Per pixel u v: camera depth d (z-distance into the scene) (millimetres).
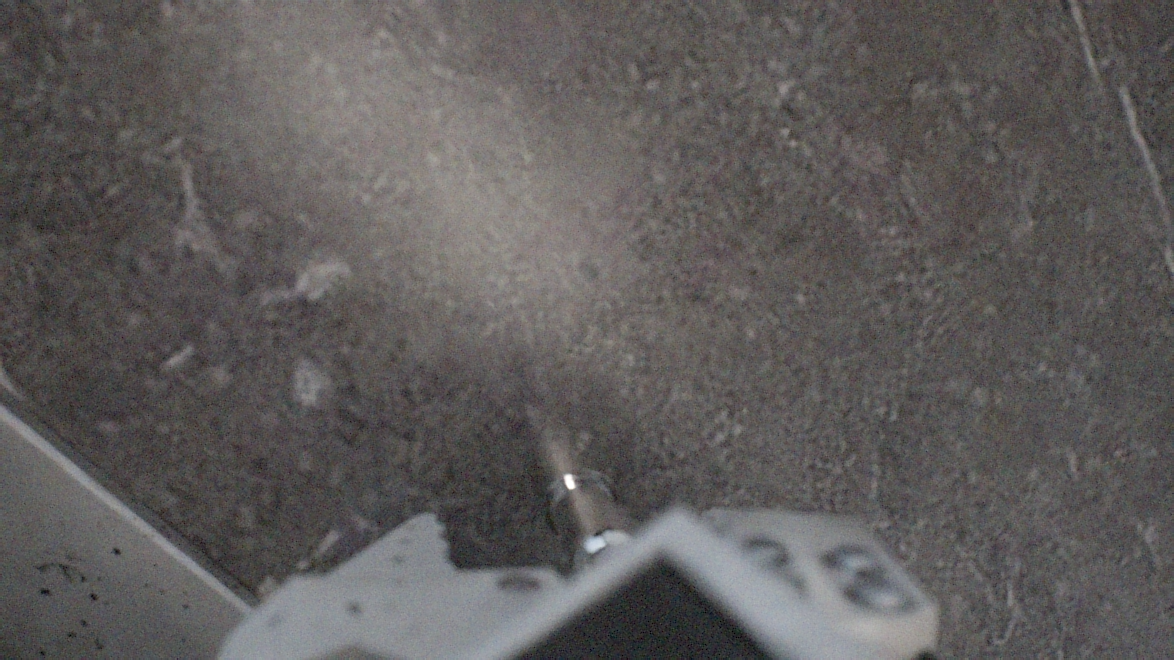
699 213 208
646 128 202
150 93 180
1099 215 230
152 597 186
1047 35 220
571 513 163
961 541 236
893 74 213
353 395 197
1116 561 248
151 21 178
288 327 192
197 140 183
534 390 206
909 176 217
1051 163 225
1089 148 227
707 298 211
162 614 187
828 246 216
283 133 186
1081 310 233
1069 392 236
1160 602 253
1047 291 230
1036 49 220
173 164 183
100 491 181
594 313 206
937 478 232
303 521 199
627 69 199
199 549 195
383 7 187
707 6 201
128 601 185
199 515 194
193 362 189
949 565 236
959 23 214
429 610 74
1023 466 237
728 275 211
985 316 227
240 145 185
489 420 204
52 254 180
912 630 72
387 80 189
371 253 193
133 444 189
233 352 190
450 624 71
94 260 182
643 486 215
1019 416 234
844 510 227
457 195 195
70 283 182
